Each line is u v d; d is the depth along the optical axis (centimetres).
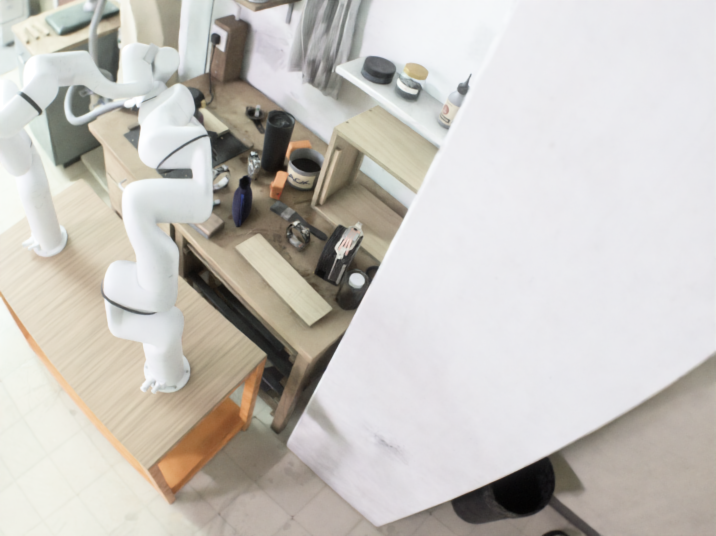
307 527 173.3
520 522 192.6
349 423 138.8
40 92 87.7
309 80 156.6
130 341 127.6
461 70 125.7
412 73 124.0
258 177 155.9
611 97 49.4
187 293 141.2
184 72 211.0
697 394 121.7
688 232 50.5
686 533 147.7
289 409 168.2
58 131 216.9
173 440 115.6
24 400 167.6
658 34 41.3
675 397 128.3
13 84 91.7
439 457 116.4
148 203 85.6
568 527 194.7
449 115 124.4
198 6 180.1
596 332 67.7
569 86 52.3
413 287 90.0
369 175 170.3
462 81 127.5
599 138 53.2
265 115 174.4
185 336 133.3
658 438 139.9
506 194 66.9
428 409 107.9
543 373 79.2
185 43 199.0
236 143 161.9
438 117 128.5
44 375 176.9
